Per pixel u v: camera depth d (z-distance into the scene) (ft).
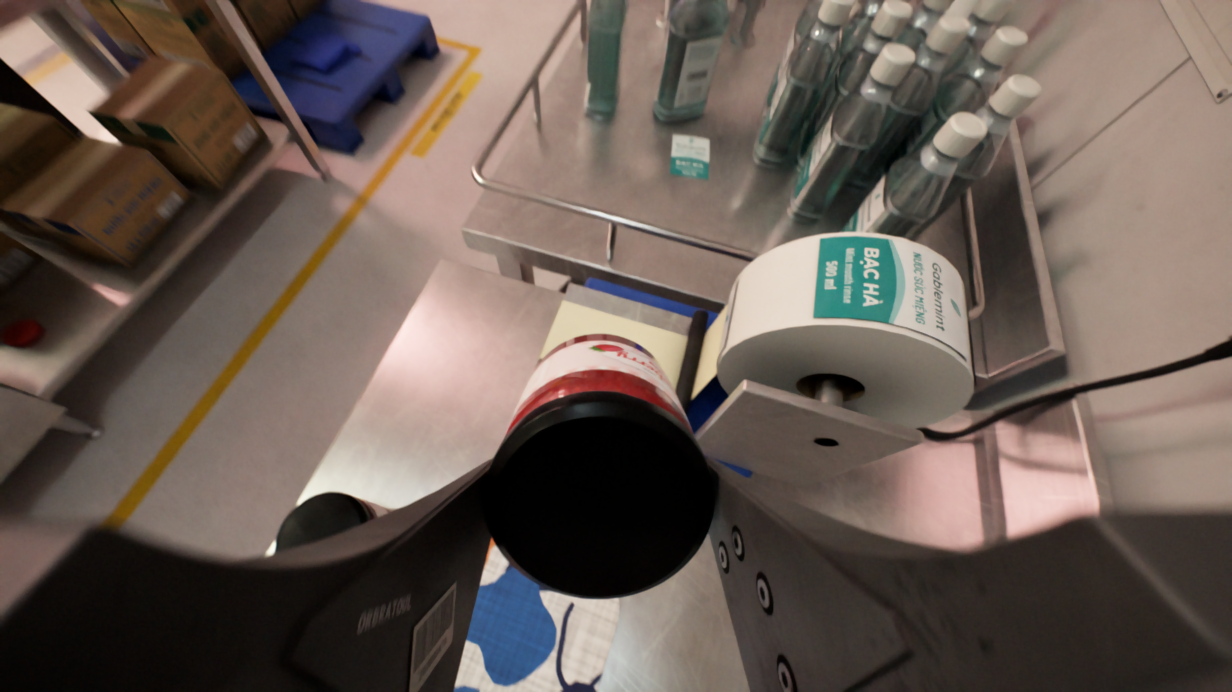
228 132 4.562
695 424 1.220
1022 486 1.424
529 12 7.697
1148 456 1.326
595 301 1.353
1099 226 1.692
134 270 4.120
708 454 1.152
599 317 1.327
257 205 5.384
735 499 0.359
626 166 2.120
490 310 1.709
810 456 0.962
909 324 0.723
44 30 4.928
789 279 0.845
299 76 5.760
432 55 6.858
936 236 2.061
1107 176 1.720
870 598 0.192
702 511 0.397
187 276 4.875
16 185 3.796
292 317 4.745
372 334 4.723
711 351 1.133
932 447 1.588
